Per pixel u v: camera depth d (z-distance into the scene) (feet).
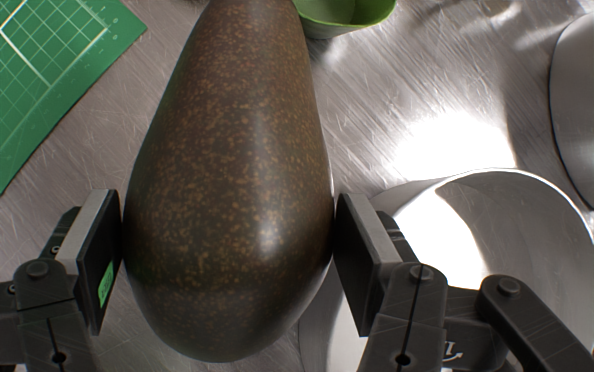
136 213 0.374
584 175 0.874
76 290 0.296
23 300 0.245
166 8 0.734
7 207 0.659
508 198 0.817
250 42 0.406
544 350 0.242
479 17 0.884
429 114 0.845
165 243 0.350
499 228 0.866
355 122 0.808
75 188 0.690
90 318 0.320
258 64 0.399
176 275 0.347
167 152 0.372
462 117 0.862
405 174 0.828
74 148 0.692
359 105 0.811
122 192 0.709
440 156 0.847
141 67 0.722
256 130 0.371
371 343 0.226
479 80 0.876
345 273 0.408
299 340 0.758
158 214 0.358
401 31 0.837
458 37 0.868
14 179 0.663
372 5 0.753
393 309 0.277
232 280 0.346
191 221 0.348
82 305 0.308
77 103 0.694
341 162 0.799
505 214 0.871
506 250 0.869
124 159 0.712
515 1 0.913
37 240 0.671
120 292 0.702
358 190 0.805
